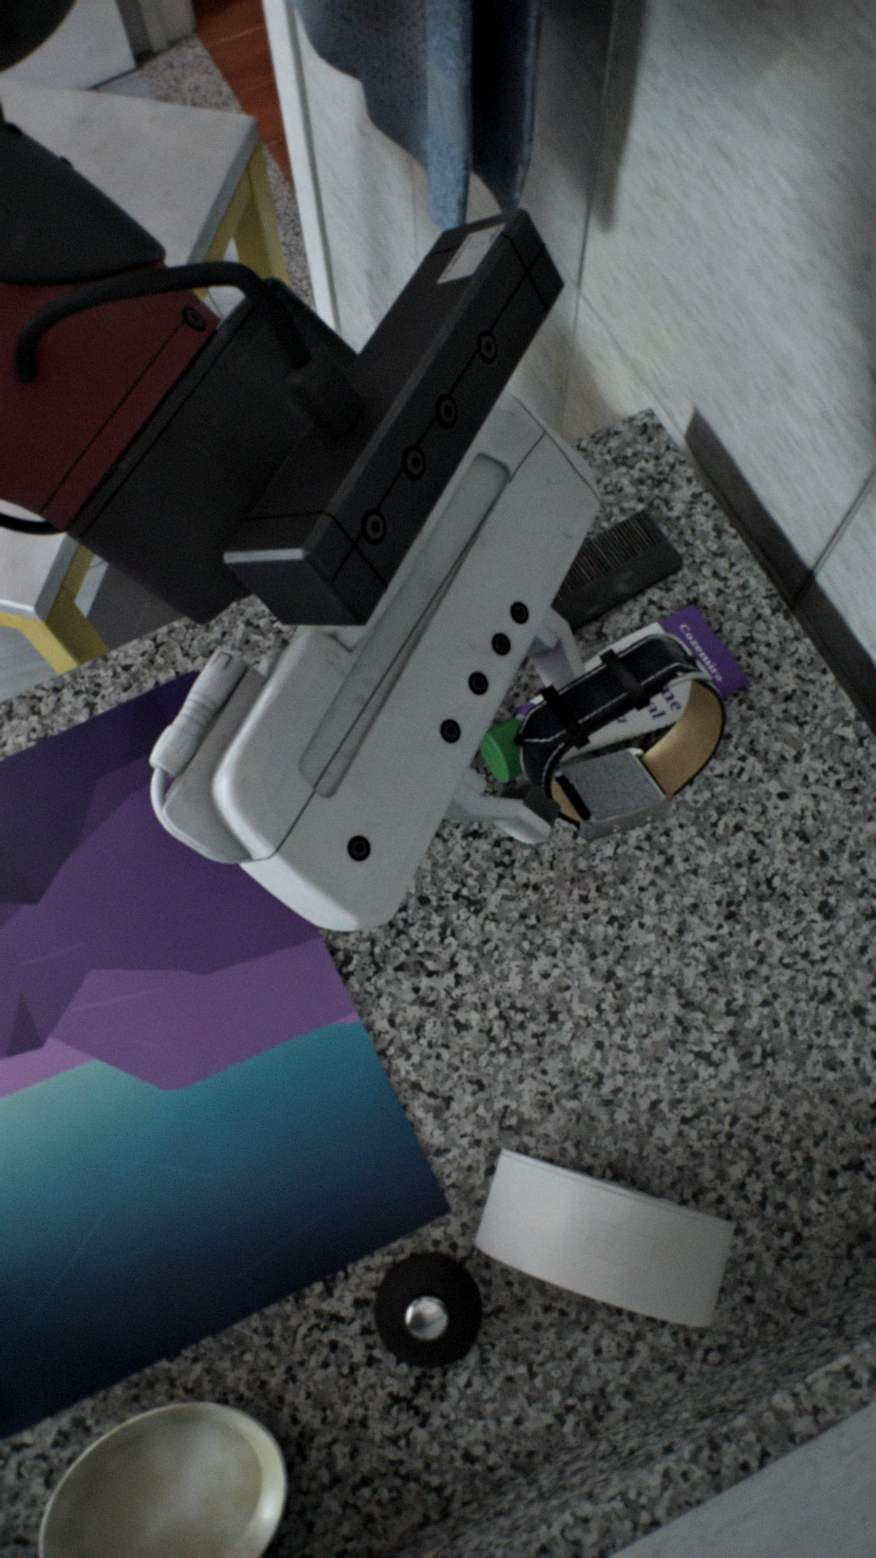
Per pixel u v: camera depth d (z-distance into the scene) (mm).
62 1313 465
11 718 554
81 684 558
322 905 338
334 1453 447
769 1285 462
